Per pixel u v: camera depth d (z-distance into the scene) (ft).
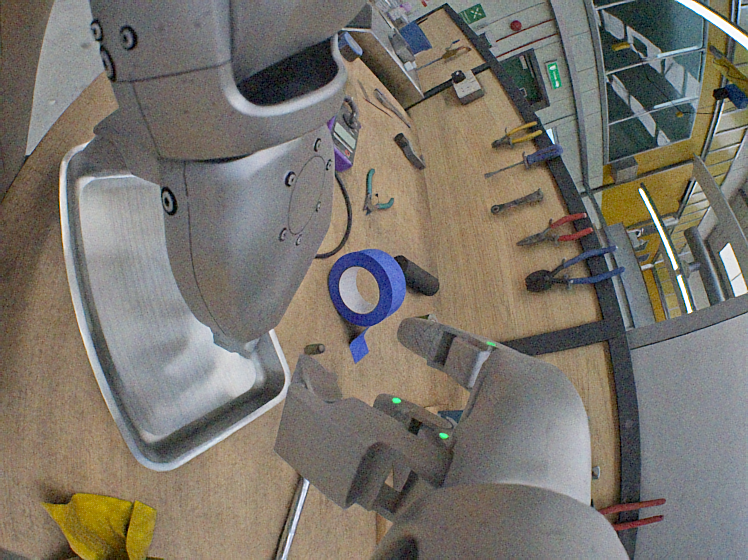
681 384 1.026
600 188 15.837
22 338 0.288
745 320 0.797
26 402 0.260
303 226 0.313
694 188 13.751
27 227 0.323
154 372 0.540
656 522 0.783
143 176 0.265
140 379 0.506
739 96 3.698
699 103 7.481
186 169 0.175
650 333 1.263
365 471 0.233
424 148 2.974
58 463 0.274
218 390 0.669
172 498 0.460
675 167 12.129
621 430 1.151
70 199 0.402
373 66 2.562
